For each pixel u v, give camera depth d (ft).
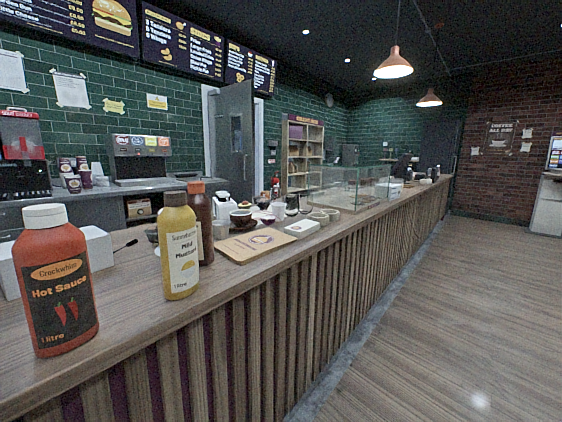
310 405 3.712
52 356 1.216
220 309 2.035
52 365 1.184
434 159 14.433
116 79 7.665
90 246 2.021
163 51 8.292
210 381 2.147
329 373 4.258
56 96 6.684
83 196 5.746
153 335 1.472
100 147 7.601
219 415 2.209
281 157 14.299
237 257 2.323
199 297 1.758
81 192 6.008
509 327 5.519
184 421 1.992
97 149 7.550
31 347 1.287
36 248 1.110
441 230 12.546
